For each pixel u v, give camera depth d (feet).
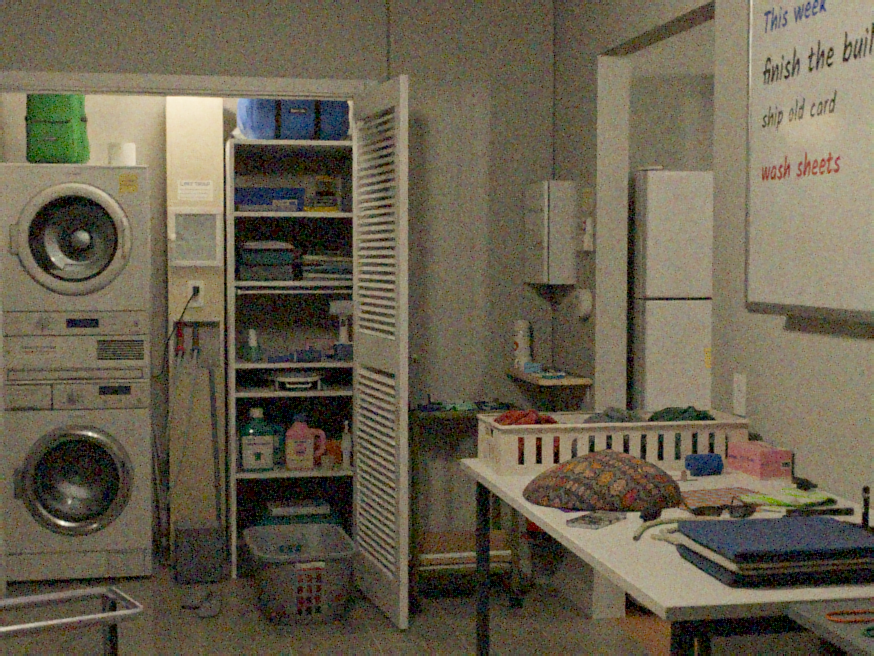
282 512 19.303
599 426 11.446
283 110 18.788
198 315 19.402
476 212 18.028
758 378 11.898
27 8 17.112
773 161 11.481
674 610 7.193
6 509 18.222
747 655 12.178
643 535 8.977
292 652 15.236
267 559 16.094
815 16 10.711
